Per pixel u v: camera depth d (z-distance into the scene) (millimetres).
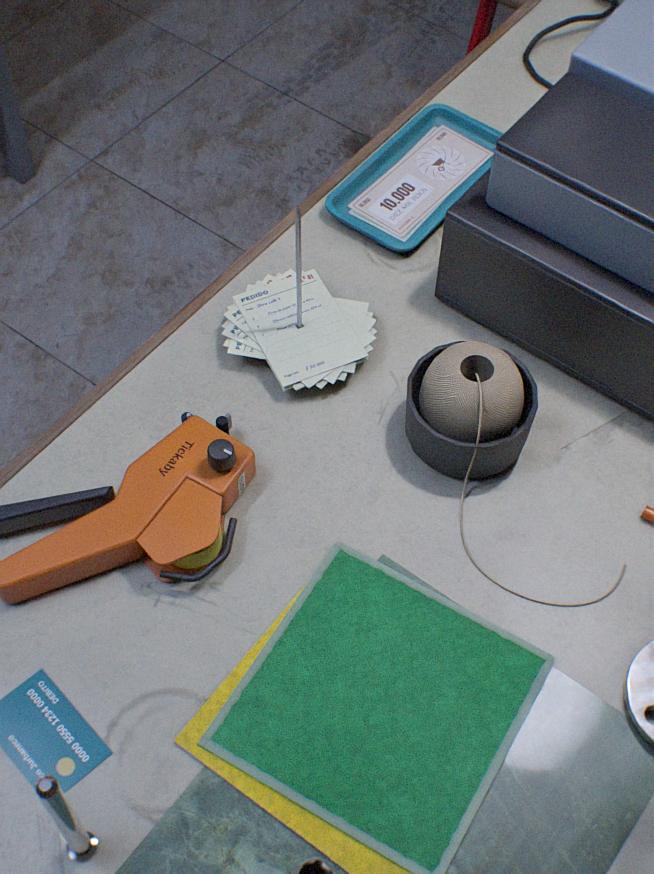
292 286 1019
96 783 785
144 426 954
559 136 906
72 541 853
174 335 1010
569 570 896
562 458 955
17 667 830
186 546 856
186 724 812
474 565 894
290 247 1076
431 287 1056
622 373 953
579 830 782
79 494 882
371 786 787
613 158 894
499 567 895
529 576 891
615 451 962
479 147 1158
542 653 852
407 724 813
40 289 2238
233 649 845
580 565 899
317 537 902
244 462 901
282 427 960
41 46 2653
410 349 1013
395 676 833
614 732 822
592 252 916
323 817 774
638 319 899
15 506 874
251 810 779
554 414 981
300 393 980
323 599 866
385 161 1137
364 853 764
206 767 794
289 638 847
